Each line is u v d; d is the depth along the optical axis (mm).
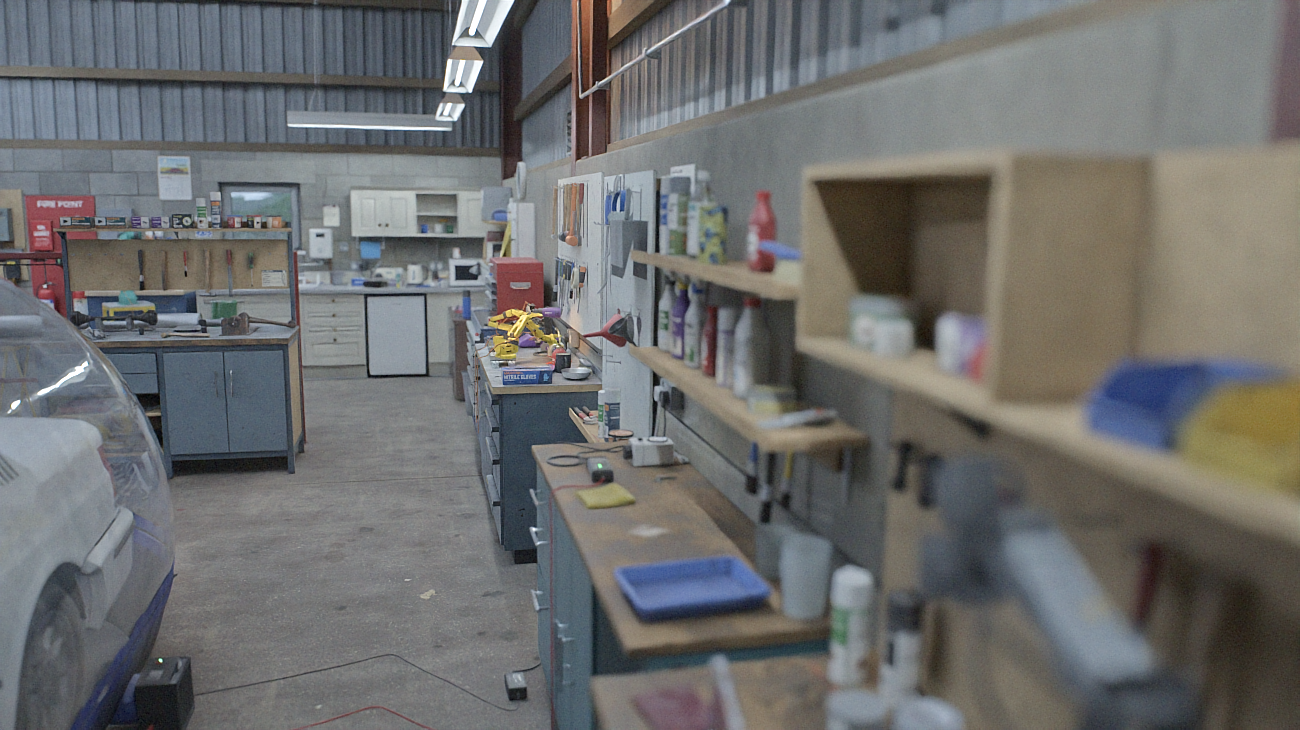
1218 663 980
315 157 9448
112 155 8994
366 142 9741
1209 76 1039
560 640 2581
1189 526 1064
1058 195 1081
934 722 1525
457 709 3254
